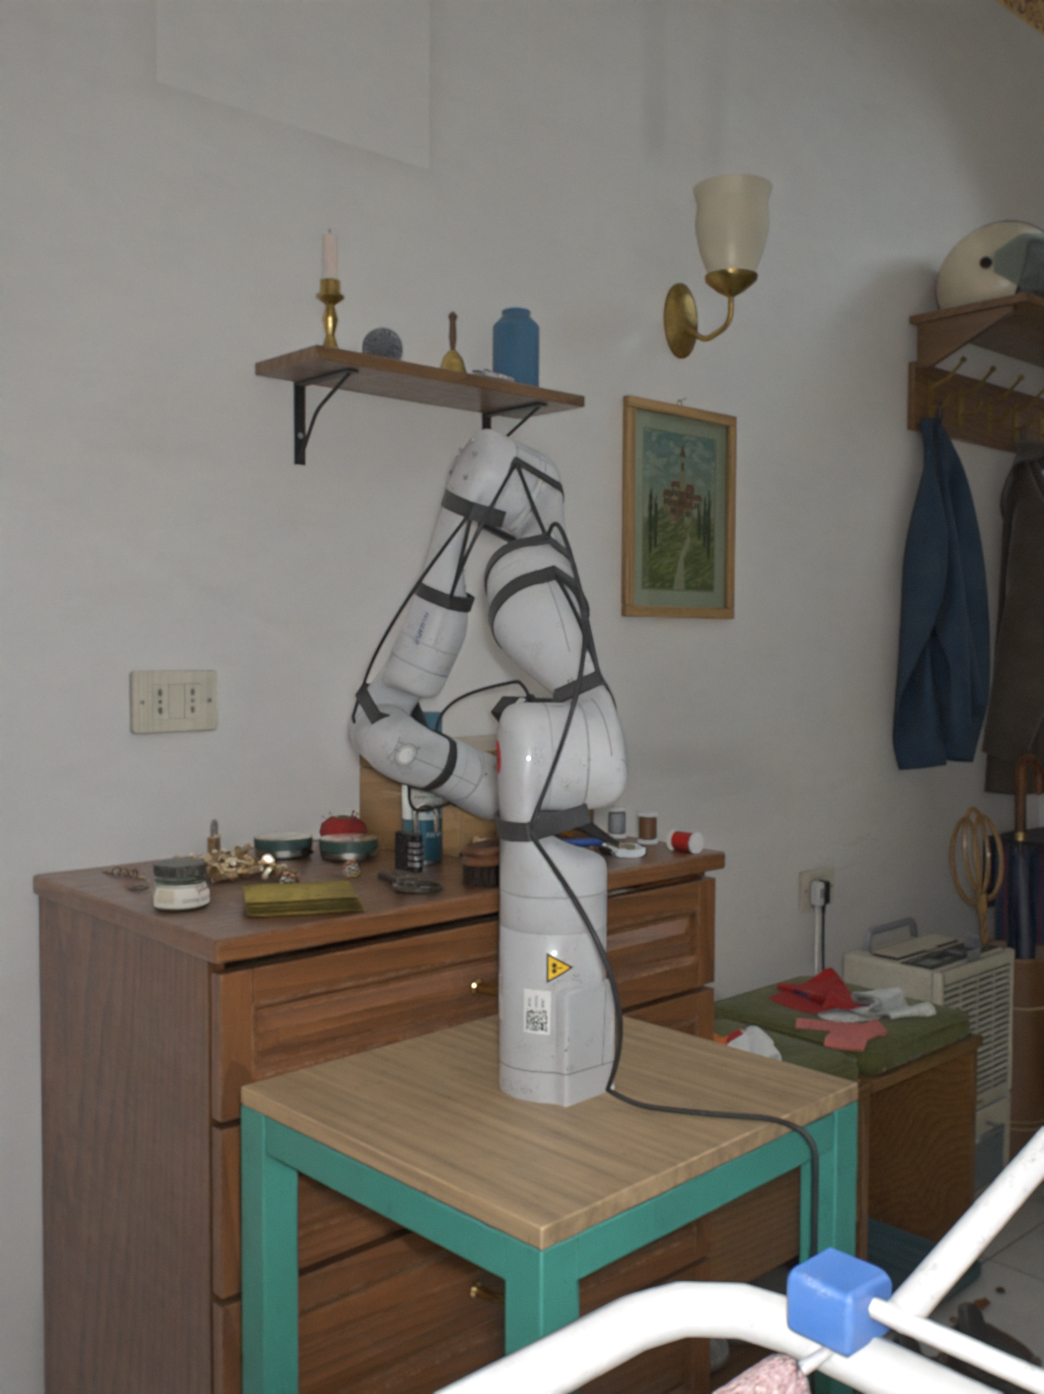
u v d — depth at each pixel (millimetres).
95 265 1533
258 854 1612
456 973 1396
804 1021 2220
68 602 1526
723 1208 1813
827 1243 1087
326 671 1781
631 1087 1085
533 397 1829
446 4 1882
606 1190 881
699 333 2231
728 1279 1828
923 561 2717
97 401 1541
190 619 1636
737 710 2420
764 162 2414
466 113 1915
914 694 2786
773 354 2455
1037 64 3142
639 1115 1021
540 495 1352
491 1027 1250
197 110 1616
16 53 1460
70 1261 1462
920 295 2811
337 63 1756
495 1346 1448
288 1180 1079
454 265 1910
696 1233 1690
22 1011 1507
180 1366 1266
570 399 1878
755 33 2381
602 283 2128
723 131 2328
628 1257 1610
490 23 1941
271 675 1721
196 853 1654
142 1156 1316
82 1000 1417
